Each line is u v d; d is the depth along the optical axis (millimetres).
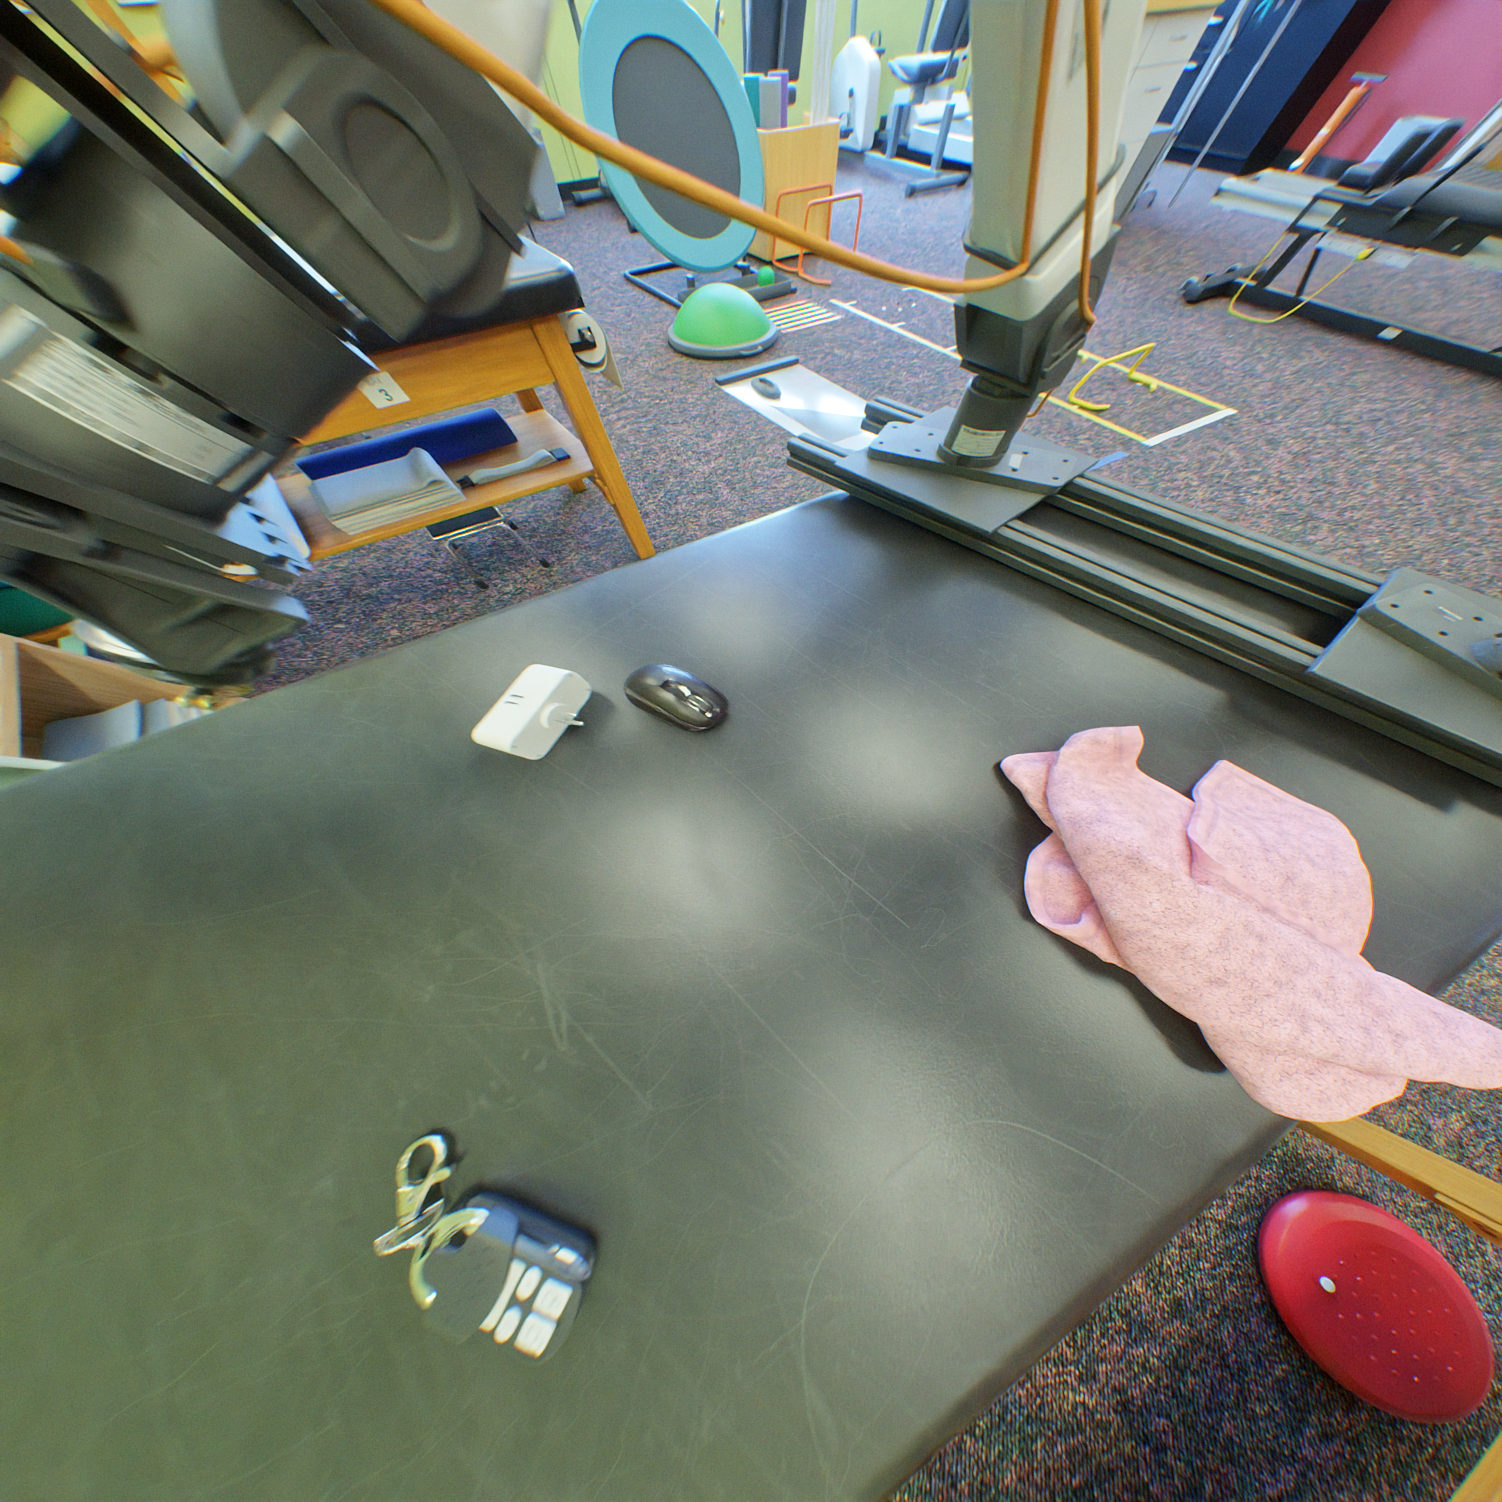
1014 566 367
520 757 296
